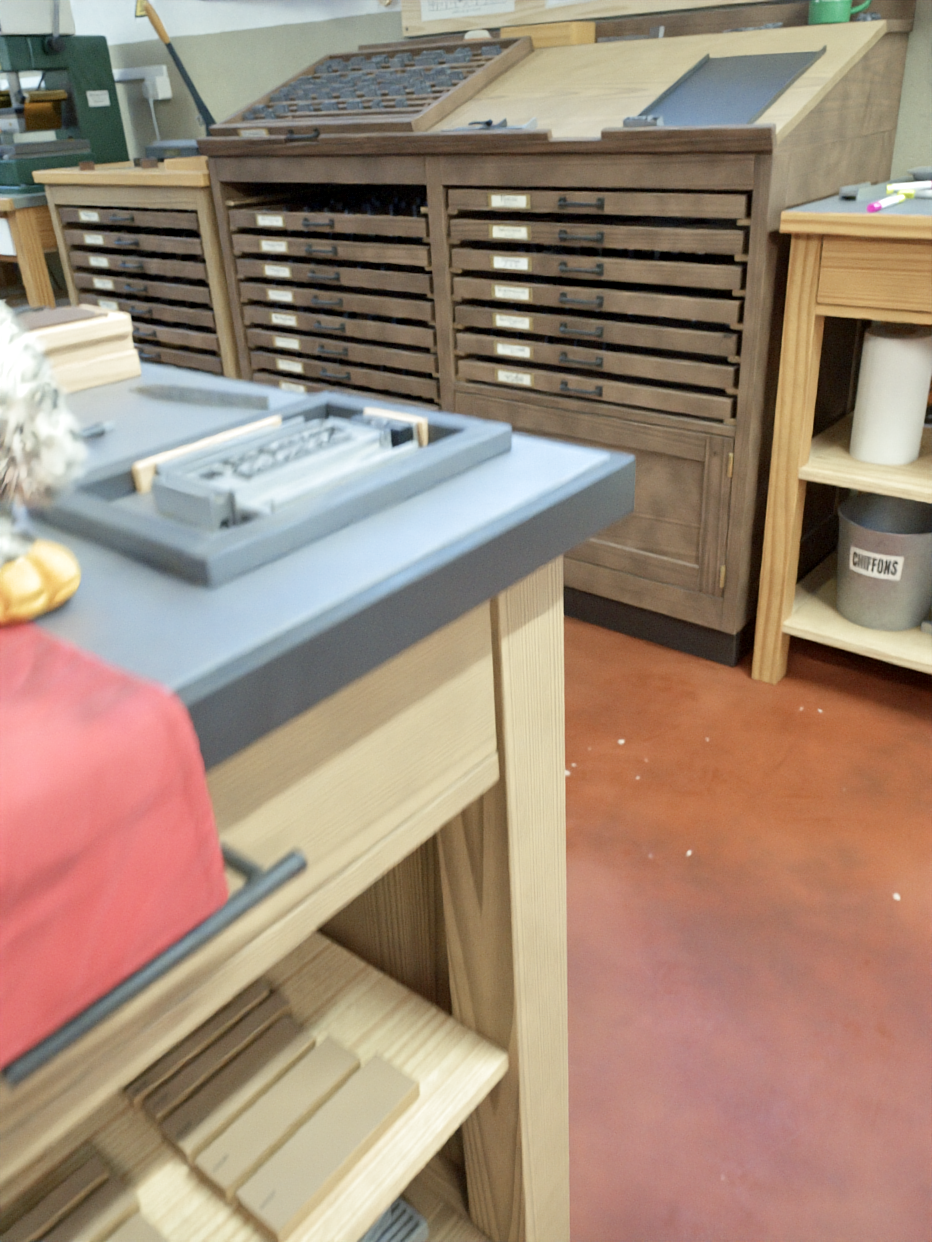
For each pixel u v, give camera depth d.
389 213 2.448
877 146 1.952
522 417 2.160
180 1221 0.703
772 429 1.929
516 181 1.942
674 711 1.981
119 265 2.837
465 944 0.788
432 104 2.068
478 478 0.601
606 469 0.609
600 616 2.289
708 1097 1.232
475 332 2.213
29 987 0.367
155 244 2.733
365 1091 0.768
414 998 0.865
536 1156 0.886
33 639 0.445
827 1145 1.170
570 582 2.259
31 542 0.472
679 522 2.021
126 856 0.386
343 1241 0.688
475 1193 0.947
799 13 2.024
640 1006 1.358
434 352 2.397
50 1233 0.683
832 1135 1.180
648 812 1.714
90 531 0.538
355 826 0.568
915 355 1.736
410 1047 0.821
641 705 2.006
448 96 2.084
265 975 0.896
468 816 0.720
